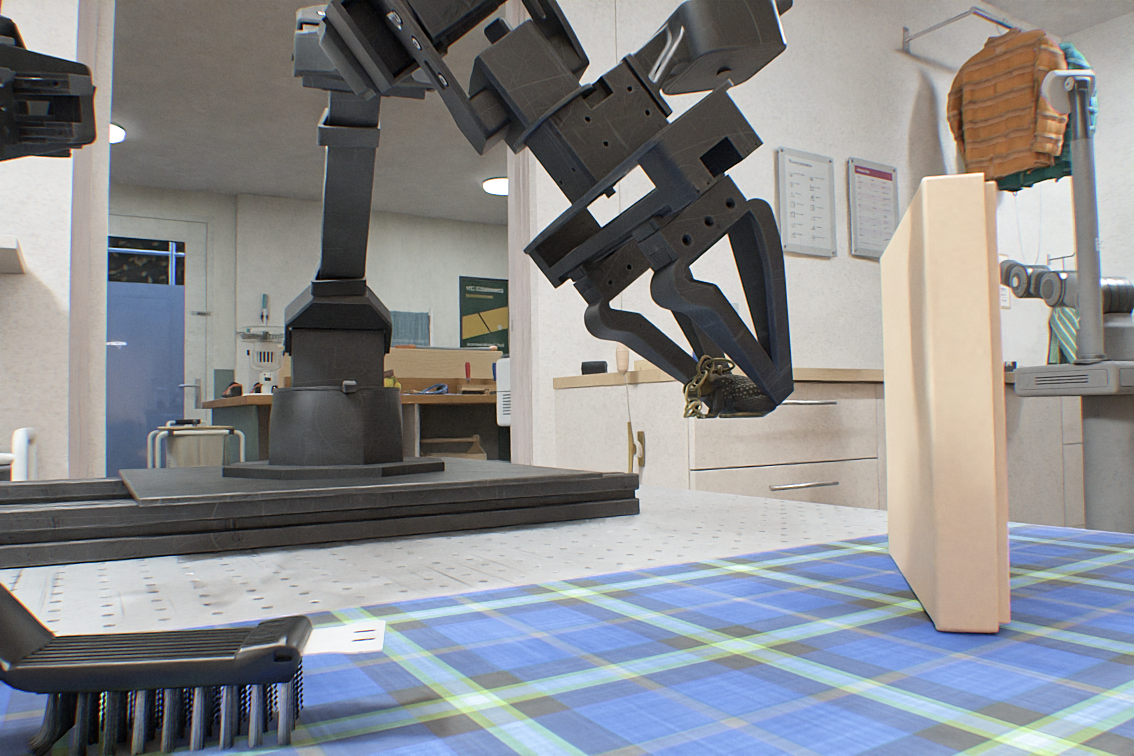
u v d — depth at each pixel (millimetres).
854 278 2899
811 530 678
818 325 2791
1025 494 2396
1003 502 350
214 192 6214
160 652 244
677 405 1787
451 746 243
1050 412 2486
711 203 302
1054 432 2495
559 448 2212
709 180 269
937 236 358
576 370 2278
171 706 239
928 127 3170
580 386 2115
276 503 631
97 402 1782
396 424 799
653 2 2475
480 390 4063
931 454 357
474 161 5609
